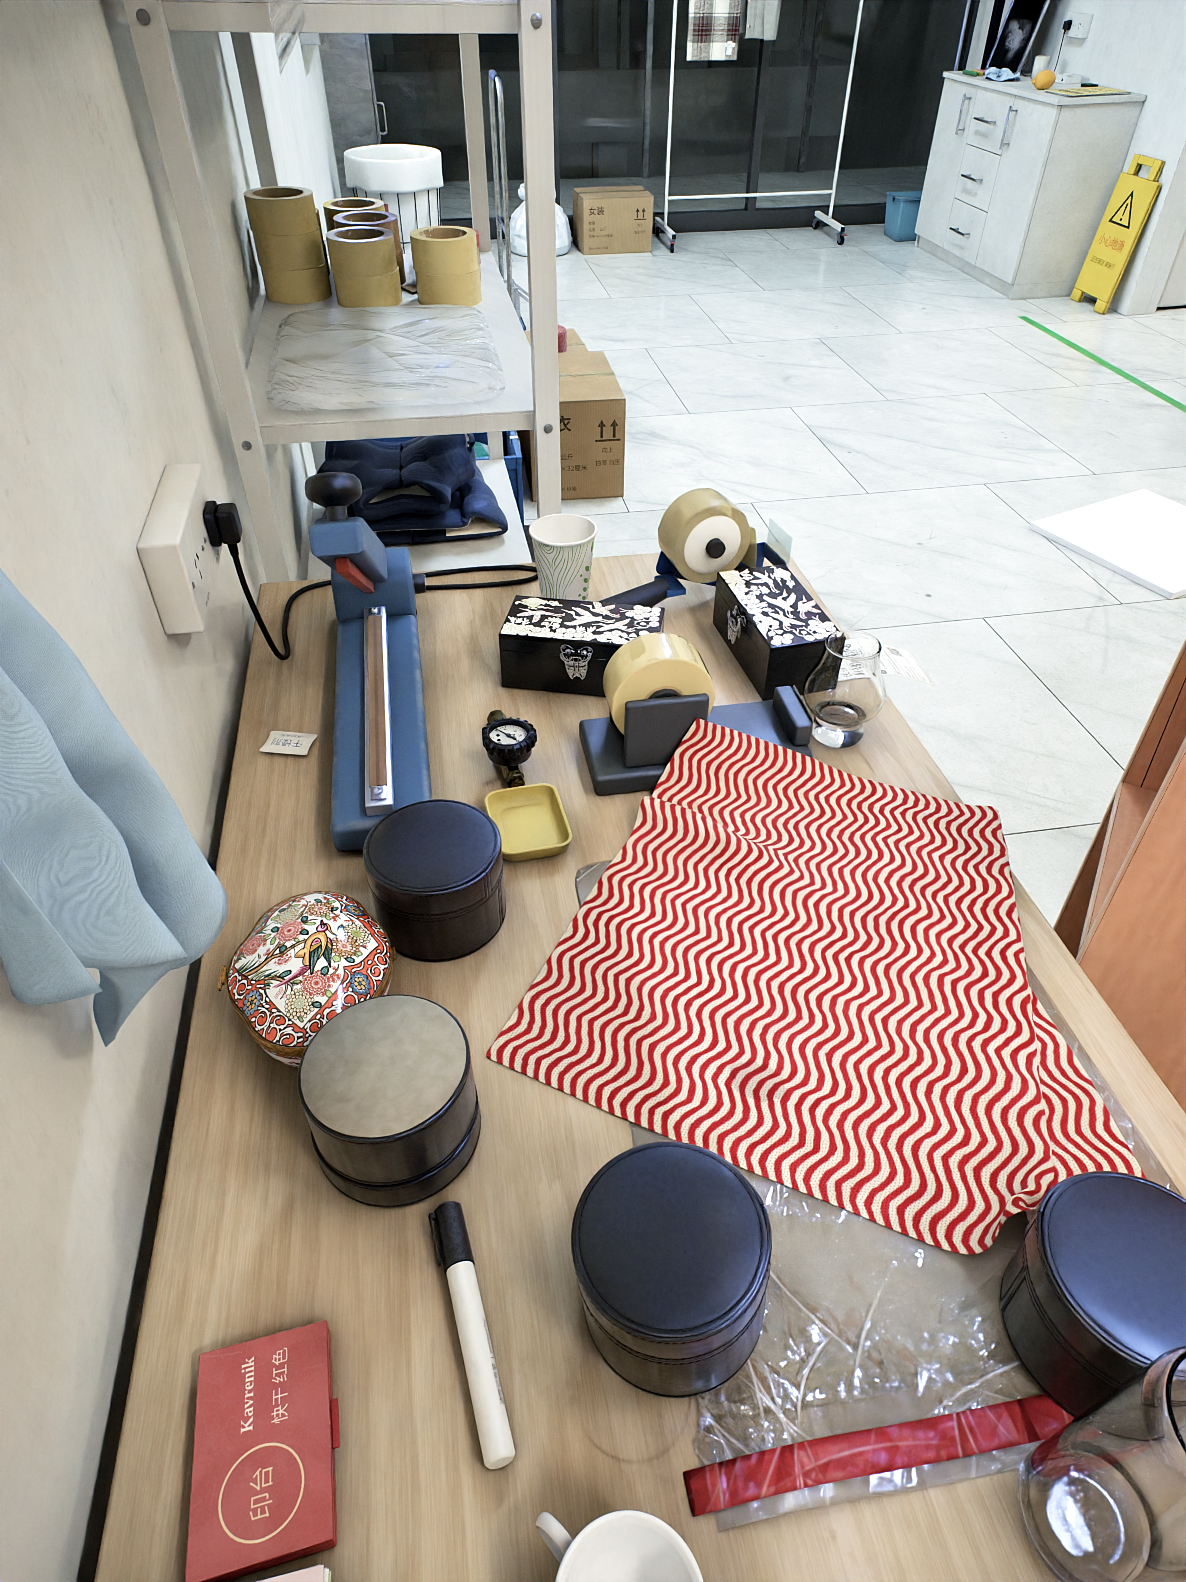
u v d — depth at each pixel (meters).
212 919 0.581
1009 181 4.866
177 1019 0.798
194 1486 0.525
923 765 1.002
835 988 0.785
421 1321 0.598
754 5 5.211
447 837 0.795
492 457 2.166
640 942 0.819
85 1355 0.570
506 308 1.624
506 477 2.095
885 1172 0.668
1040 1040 0.750
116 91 0.962
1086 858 1.069
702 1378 0.549
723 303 4.959
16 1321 0.497
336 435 1.257
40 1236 0.529
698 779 0.964
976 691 2.413
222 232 1.447
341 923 0.742
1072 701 2.382
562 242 5.616
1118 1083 0.725
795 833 0.921
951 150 5.331
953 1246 0.630
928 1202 0.653
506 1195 0.657
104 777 0.503
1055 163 4.624
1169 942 0.777
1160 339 4.493
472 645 1.169
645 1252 0.542
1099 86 4.762
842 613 2.692
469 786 0.973
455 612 1.226
